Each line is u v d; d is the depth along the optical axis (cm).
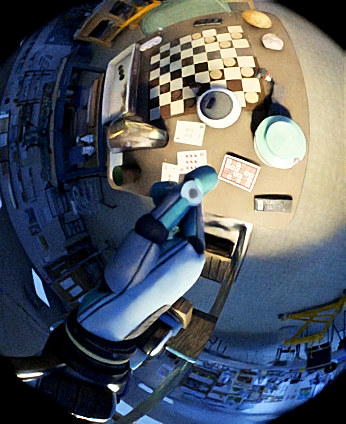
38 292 144.5
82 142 163.9
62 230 302.8
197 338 30.9
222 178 30.8
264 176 26.1
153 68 26.8
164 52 22.2
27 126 118.8
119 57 27.9
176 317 31.6
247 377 62.7
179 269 6.9
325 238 61.5
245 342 159.5
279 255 91.0
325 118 35.7
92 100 109.0
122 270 6.2
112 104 42.2
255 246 102.3
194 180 8.5
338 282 51.2
